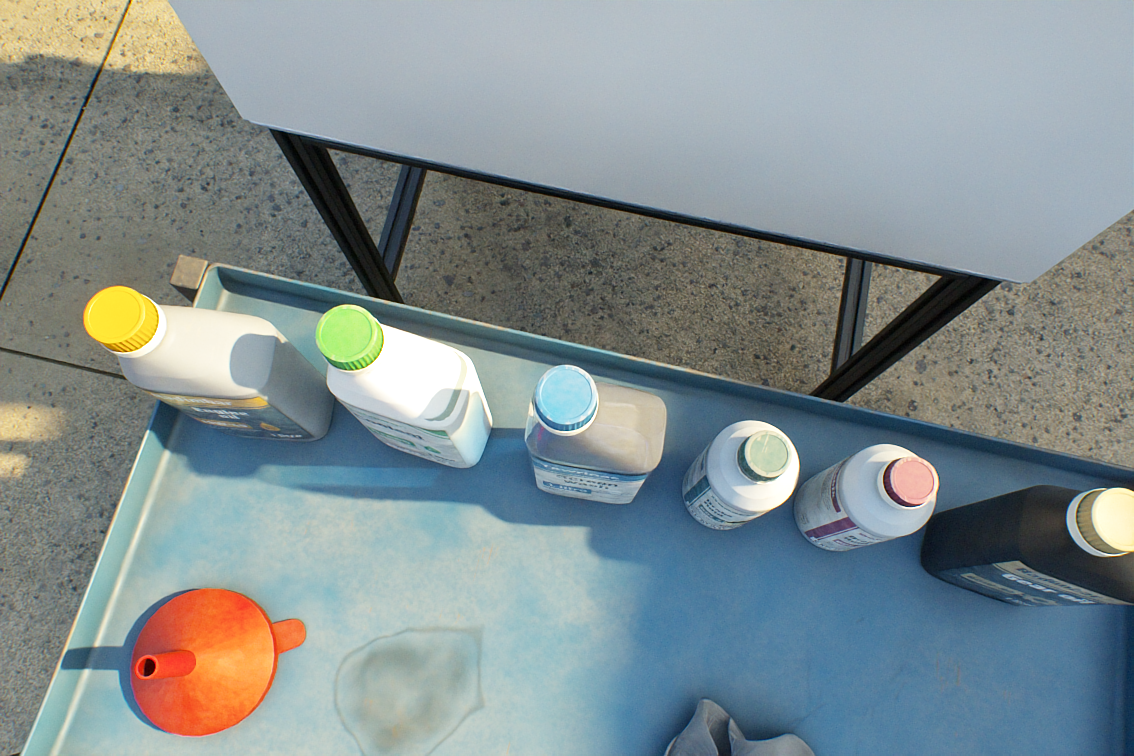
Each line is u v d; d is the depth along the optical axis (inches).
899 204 32.75
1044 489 23.08
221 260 68.01
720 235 69.51
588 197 38.99
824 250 38.83
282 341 24.69
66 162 70.01
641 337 67.02
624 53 27.76
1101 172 28.32
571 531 29.35
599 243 69.11
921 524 24.06
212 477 29.61
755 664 28.32
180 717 26.67
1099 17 22.37
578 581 28.91
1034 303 68.44
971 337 67.56
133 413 64.57
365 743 27.44
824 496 26.04
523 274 68.25
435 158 37.22
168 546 28.96
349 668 28.03
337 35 30.28
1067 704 28.19
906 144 29.12
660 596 28.83
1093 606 29.05
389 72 31.75
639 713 27.84
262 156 70.53
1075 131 26.68
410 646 28.25
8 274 67.37
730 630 28.59
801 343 67.15
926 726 27.92
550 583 28.87
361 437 30.08
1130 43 22.98
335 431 30.12
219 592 28.05
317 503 29.44
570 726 27.69
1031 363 67.09
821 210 34.37
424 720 27.65
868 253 37.41
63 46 72.87
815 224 35.52
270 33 31.07
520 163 35.98
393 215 59.97
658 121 30.92
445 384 23.22
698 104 29.47
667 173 34.17
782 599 28.89
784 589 28.98
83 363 65.52
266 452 29.88
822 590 29.00
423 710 27.73
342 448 29.97
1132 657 28.17
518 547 29.17
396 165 70.58
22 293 66.93
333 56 31.57
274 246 68.43
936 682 28.29
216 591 28.07
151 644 27.11
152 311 21.82
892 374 66.62
